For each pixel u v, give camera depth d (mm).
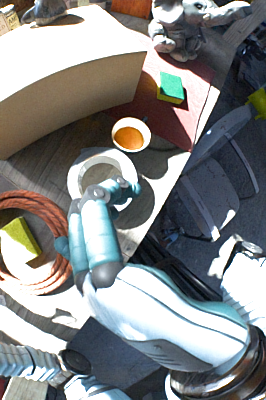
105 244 57
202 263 1423
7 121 160
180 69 306
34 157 260
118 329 53
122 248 288
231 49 354
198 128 312
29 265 259
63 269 250
